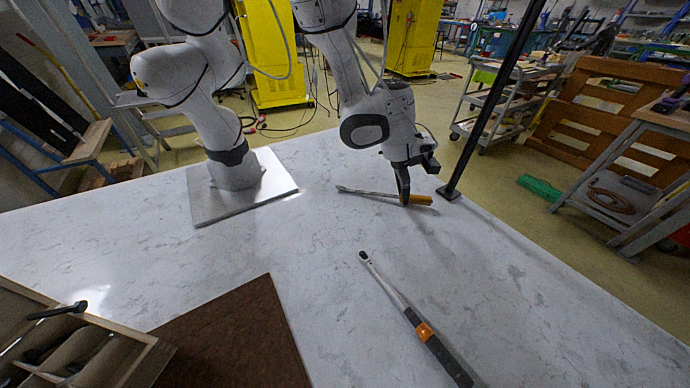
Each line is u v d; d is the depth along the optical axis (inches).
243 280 19.18
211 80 19.83
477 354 15.60
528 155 102.48
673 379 14.84
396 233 23.48
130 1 114.85
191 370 14.40
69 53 73.43
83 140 65.90
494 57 243.16
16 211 24.53
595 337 16.60
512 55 17.69
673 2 200.34
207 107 20.33
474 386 14.30
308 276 19.61
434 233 23.62
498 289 19.18
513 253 21.99
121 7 185.47
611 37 94.61
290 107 138.83
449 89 176.07
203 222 23.34
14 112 52.71
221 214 24.19
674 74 68.59
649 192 70.50
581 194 70.28
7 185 55.96
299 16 13.70
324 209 25.85
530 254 21.95
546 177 89.80
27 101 57.56
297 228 23.63
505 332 16.69
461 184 84.88
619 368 15.21
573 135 96.62
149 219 24.02
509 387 14.31
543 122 103.53
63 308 14.41
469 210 26.36
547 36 207.01
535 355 15.65
